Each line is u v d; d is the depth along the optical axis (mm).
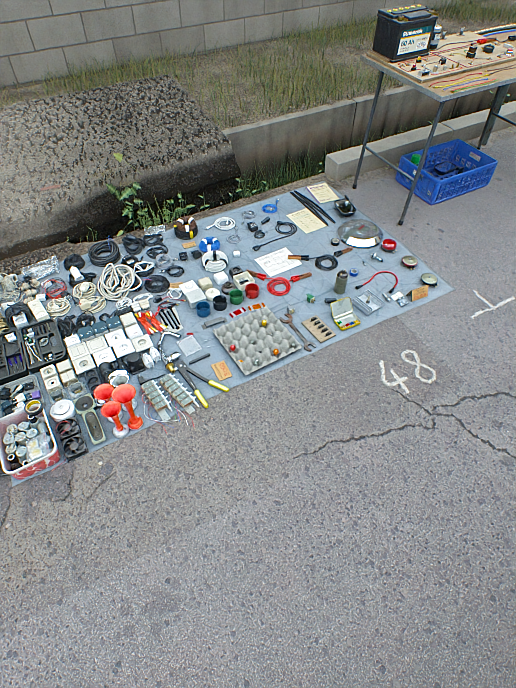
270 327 2109
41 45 3440
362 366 2011
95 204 2587
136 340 2054
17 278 2348
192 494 1635
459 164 3087
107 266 2360
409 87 3585
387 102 3544
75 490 1645
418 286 2343
